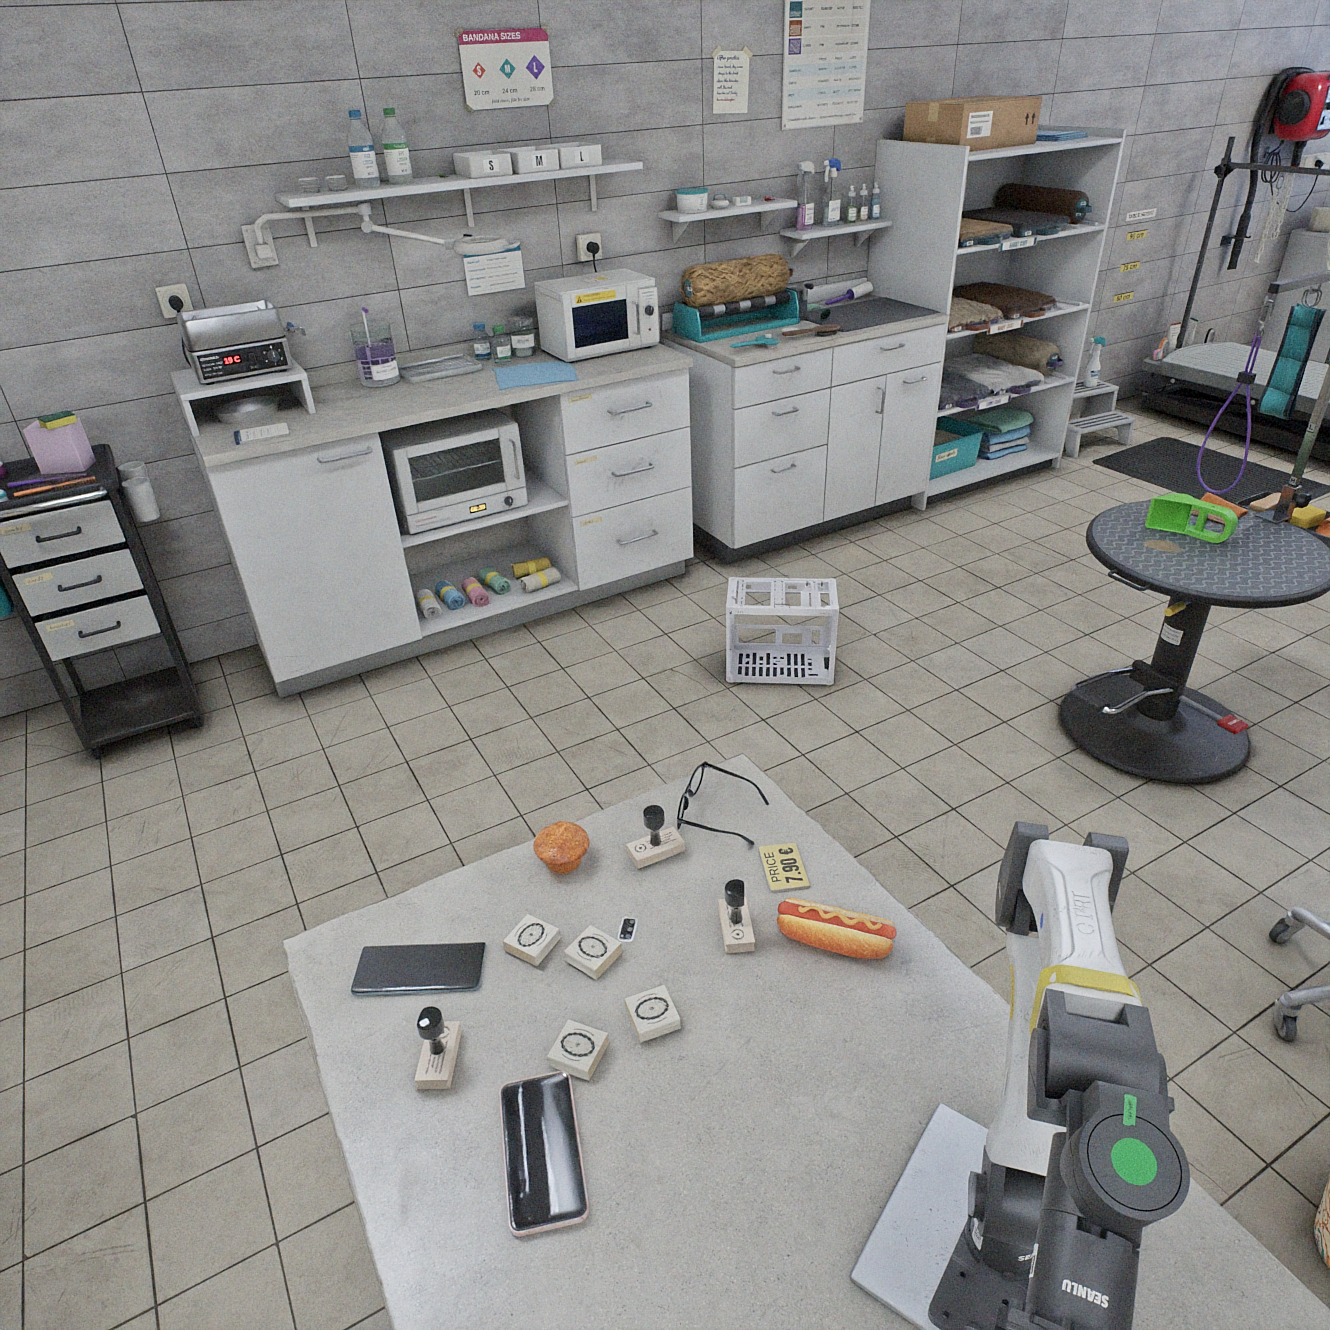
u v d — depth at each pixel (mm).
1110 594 3503
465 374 3167
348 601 3044
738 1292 883
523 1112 1030
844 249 3921
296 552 2884
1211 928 2199
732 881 1201
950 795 2620
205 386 2740
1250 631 3253
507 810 2645
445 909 1294
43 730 3060
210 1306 1615
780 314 3728
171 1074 1993
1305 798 2550
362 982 1184
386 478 2917
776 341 3363
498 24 2908
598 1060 1083
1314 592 2262
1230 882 2314
